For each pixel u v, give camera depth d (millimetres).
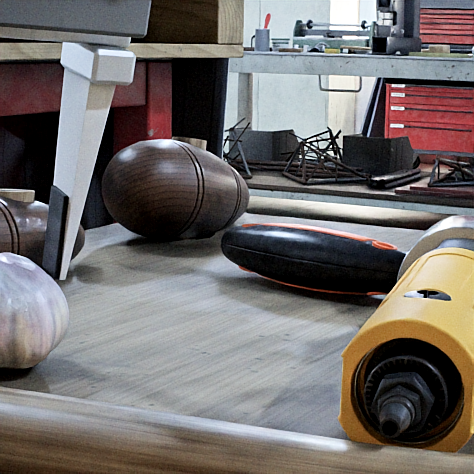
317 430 361
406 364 297
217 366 432
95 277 591
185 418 289
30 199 577
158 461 276
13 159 1504
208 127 1361
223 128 1353
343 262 542
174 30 1271
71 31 386
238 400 390
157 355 445
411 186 5329
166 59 1288
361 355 294
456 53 5296
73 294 550
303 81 8648
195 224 701
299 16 8588
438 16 7831
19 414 294
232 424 287
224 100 1345
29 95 1084
